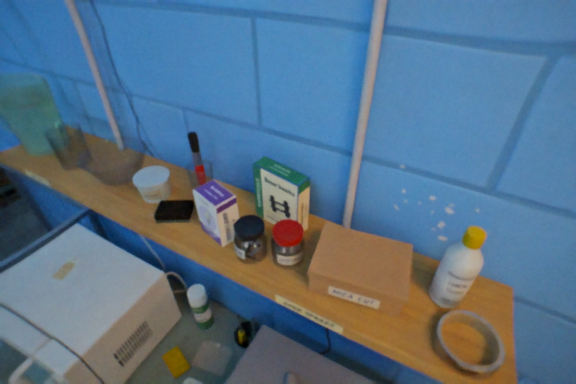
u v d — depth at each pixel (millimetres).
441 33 394
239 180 740
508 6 349
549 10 339
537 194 440
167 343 1068
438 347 448
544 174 422
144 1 588
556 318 537
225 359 1028
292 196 567
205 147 733
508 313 500
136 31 639
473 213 505
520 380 659
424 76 431
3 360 1041
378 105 484
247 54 545
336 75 489
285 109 568
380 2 388
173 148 795
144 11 601
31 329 841
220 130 679
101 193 736
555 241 465
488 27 366
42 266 995
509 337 470
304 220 617
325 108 529
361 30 438
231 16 521
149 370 998
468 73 403
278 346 796
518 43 363
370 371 935
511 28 357
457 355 451
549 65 361
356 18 431
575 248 458
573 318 523
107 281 954
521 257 505
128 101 779
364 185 577
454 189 499
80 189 748
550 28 345
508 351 455
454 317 480
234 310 1159
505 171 445
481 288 537
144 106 759
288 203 586
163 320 1044
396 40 423
